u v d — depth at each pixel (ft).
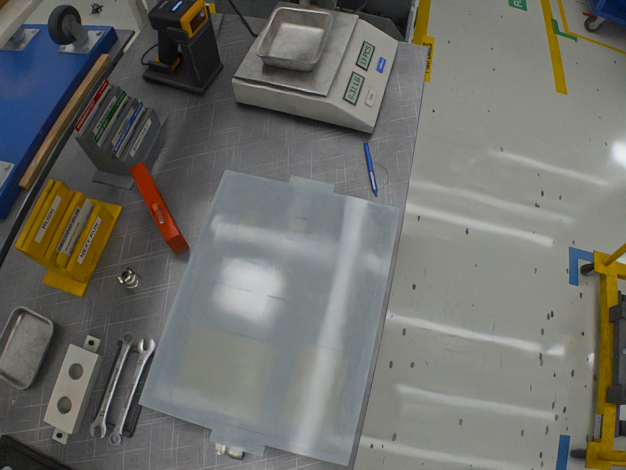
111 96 2.428
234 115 2.836
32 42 3.077
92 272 2.329
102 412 1.937
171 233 2.227
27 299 2.256
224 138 2.750
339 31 2.809
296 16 2.766
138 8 4.951
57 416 1.905
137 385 2.011
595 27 7.731
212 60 2.835
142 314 2.237
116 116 2.467
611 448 4.016
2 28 1.113
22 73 2.905
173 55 2.812
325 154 2.694
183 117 2.832
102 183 2.595
